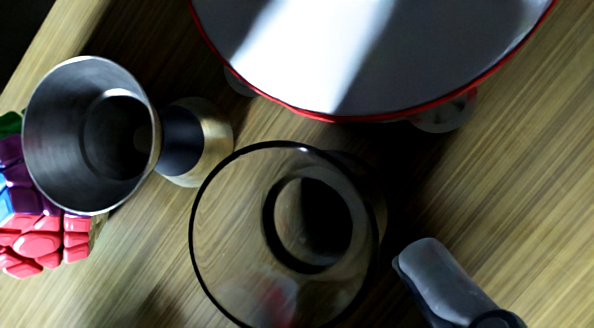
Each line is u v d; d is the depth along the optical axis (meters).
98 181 0.191
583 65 0.198
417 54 0.173
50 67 0.273
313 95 0.184
